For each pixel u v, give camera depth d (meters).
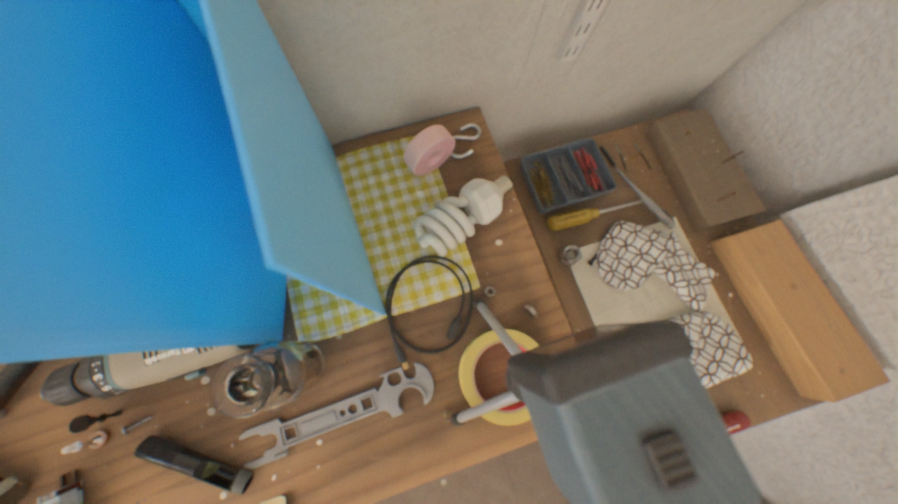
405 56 0.375
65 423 0.381
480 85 0.463
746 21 0.524
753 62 0.620
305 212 0.184
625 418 0.129
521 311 0.427
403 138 0.484
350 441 0.383
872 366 0.508
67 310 0.169
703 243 0.597
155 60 0.226
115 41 0.199
